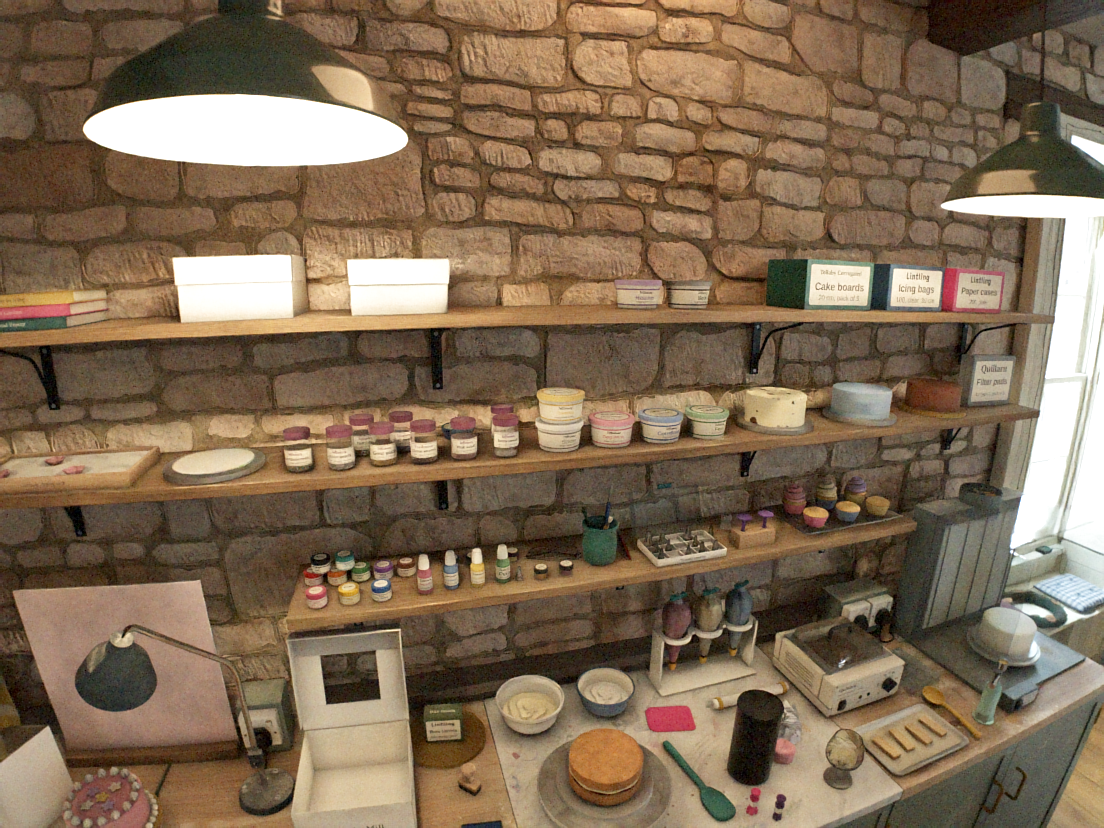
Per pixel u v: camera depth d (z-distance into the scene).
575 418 1.230
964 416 1.554
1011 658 1.457
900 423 1.478
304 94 0.476
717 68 1.368
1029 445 1.936
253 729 1.178
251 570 1.317
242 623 1.343
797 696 1.462
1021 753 1.305
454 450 1.173
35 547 1.159
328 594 1.207
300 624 1.116
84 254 1.075
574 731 1.363
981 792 1.299
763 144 1.447
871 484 1.817
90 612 1.080
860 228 1.582
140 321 1.005
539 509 1.497
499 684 1.485
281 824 1.053
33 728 1.154
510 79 1.240
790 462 1.688
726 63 1.372
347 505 1.346
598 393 1.469
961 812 1.292
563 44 1.255
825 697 1.369
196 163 1.099
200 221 1.129
